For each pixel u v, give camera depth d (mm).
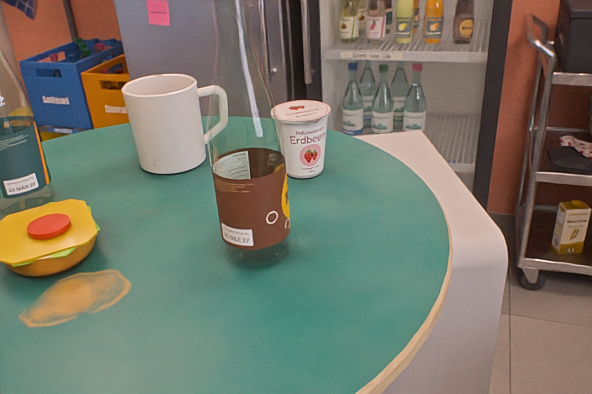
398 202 558
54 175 658
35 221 491
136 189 615
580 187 2323
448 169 1113
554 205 2394
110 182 633
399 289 437
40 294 456
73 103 2383
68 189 623
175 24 1823
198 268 476
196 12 1781
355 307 420
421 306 418
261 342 393
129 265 486
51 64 2322
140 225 545
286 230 470
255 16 1726
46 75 2529
